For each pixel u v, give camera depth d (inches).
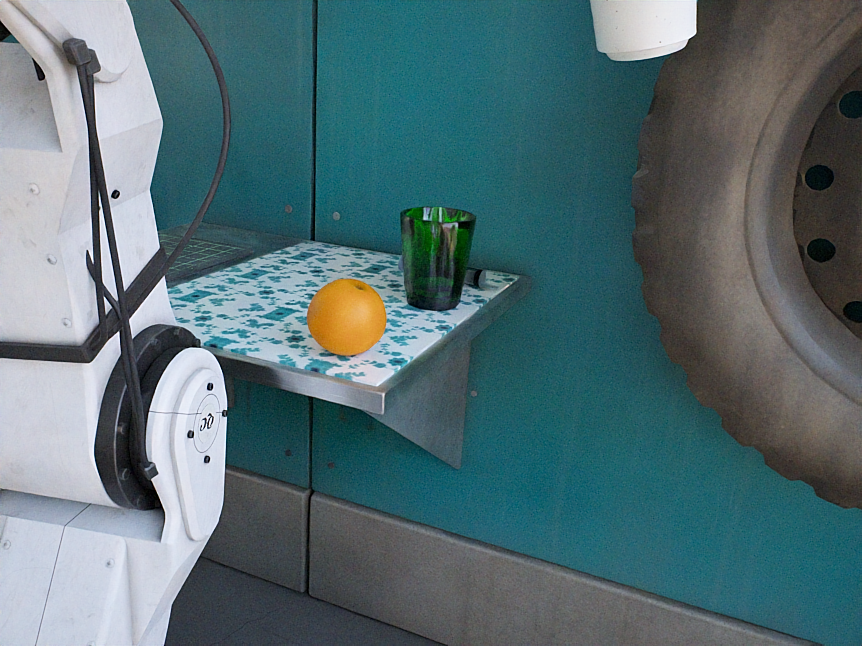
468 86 38.13
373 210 42.18
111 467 20.95
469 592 46.14
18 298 19.39
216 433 24.00
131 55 17.93
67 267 18.72
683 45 22.24
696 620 40.61
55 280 18.87
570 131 36.73
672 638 41.48
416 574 47.41
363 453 47.08
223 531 53.28
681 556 40.46
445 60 38.23
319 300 26.41
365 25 39.42
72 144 16.93
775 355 27.33
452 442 42.09
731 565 39.48
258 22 41.85
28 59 19.17
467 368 42.13
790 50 24.59
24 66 19.02
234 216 46.08
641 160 29.21
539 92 36.81
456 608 46.88
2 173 17.65
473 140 38.79
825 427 27.14
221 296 32.99
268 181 44.41
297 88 42.00
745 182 26.37
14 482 22.23
